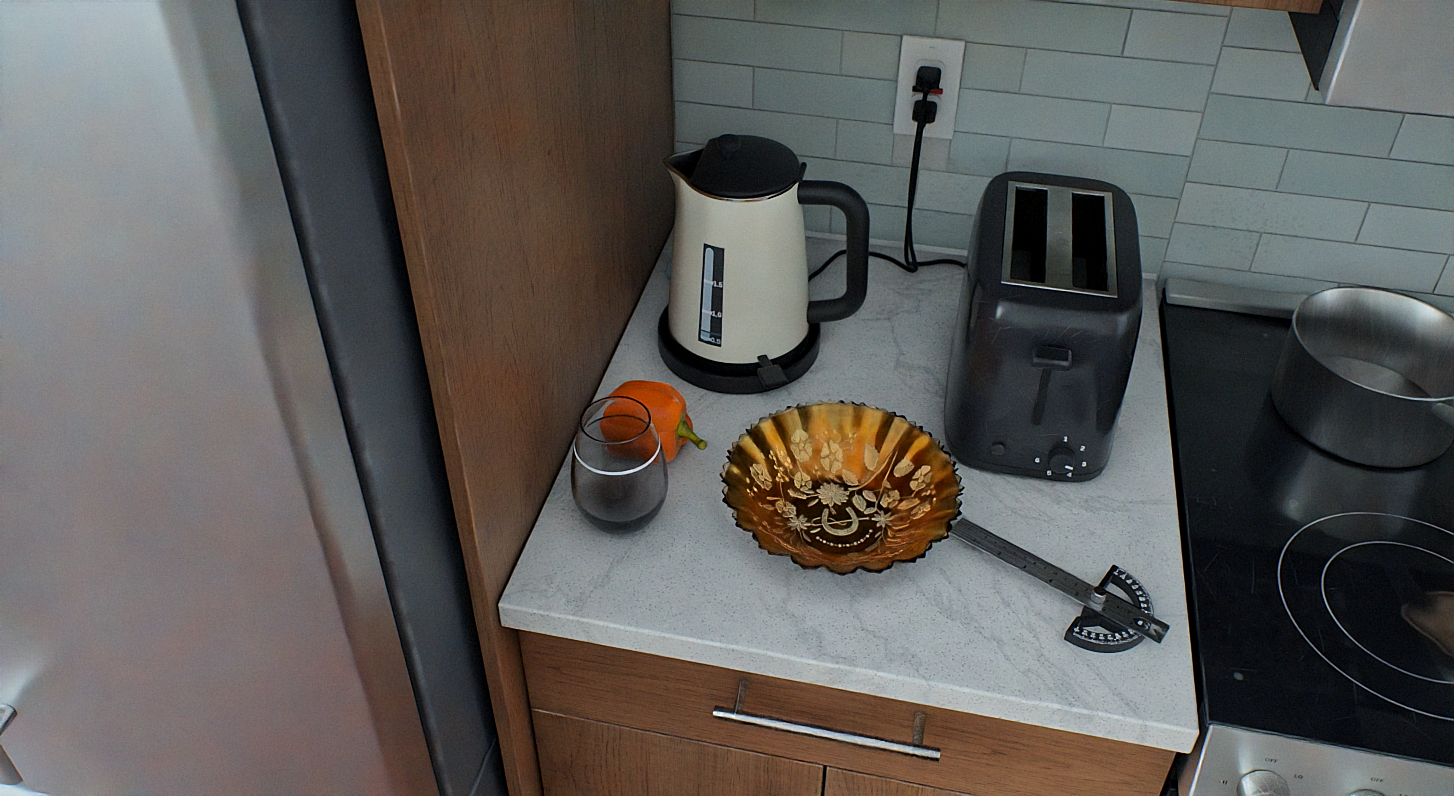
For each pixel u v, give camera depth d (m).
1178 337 1.339
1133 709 0.969
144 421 0.765
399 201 0.786
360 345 0.803
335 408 0.780
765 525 1.081
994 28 1.293
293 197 0.707
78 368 0.747
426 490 0.945
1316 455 1.193
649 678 1.112
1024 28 1.286
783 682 1.073
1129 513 1.136
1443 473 1.175
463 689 1.089
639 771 1.212
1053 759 1.057
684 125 1.446
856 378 1.287
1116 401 1.107
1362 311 1.270
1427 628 1.028
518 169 0.959
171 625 0.905
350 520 0.823
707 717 1.130
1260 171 1.327
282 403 0.728
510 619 1.057
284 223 0.691
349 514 0.820
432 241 0.818
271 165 0.669
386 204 0.812
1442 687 0.982
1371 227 1.339
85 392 0.760
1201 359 1.309
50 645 0.961
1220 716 0.960
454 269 0.861
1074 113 1.332
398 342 0.859
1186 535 1.118
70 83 0.613
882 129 1.394
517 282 0.993
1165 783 1.075
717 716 1.052
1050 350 1.056
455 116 0.827
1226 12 1.232
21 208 0.674
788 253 1.205
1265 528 1.117
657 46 1.328
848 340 1.337
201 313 0.694
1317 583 1.066
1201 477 1.168
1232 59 1.259
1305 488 1.158
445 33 0.794
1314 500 1.145
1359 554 1.093
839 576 1.074
